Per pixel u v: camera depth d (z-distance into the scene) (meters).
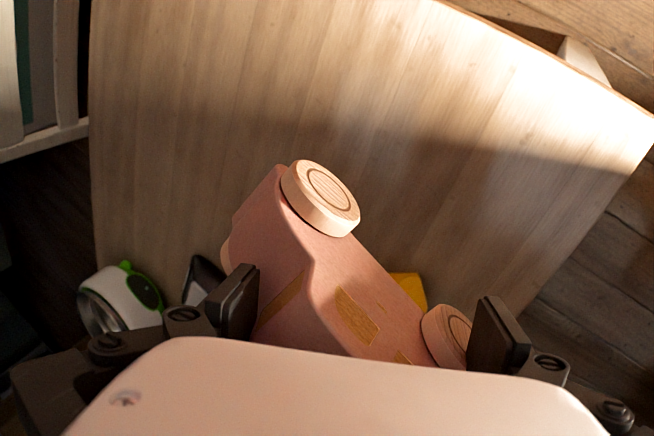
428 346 0.159
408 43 0.365
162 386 0.069
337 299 0.143
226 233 0.601
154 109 0.568
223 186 0.562
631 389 1.162
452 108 0.371
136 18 0.513
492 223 0.398
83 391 0.092
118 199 0.717
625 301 1.071
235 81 0.478
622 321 1.098
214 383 0.072
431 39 0.353
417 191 0.425
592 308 1.134
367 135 0.426
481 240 0.412
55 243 2.939
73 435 0.054
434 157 0.400
